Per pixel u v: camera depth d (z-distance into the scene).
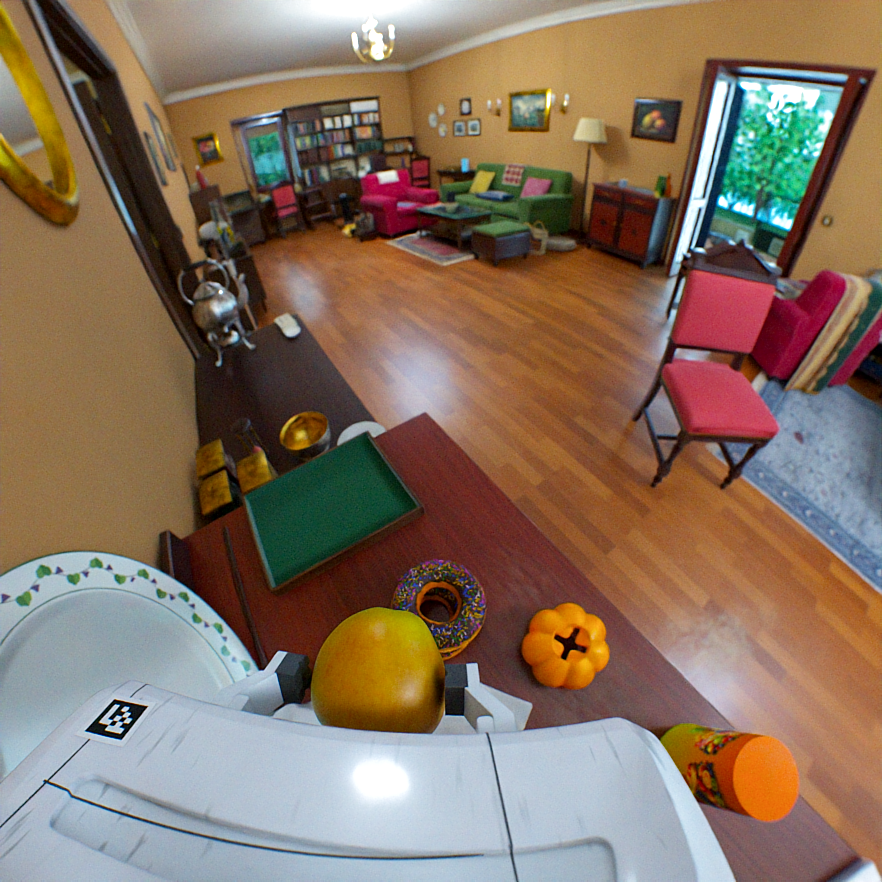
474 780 0.067
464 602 0.338
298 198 5.777
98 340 0.452
